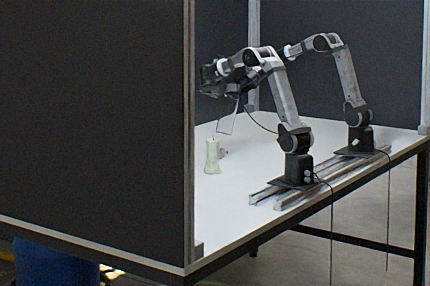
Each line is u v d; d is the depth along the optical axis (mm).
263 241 1904
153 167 1624
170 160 1593
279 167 2447
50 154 1825
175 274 1632
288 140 2108
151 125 1618
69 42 1752
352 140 2498
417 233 3014
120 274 3321
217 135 2944
